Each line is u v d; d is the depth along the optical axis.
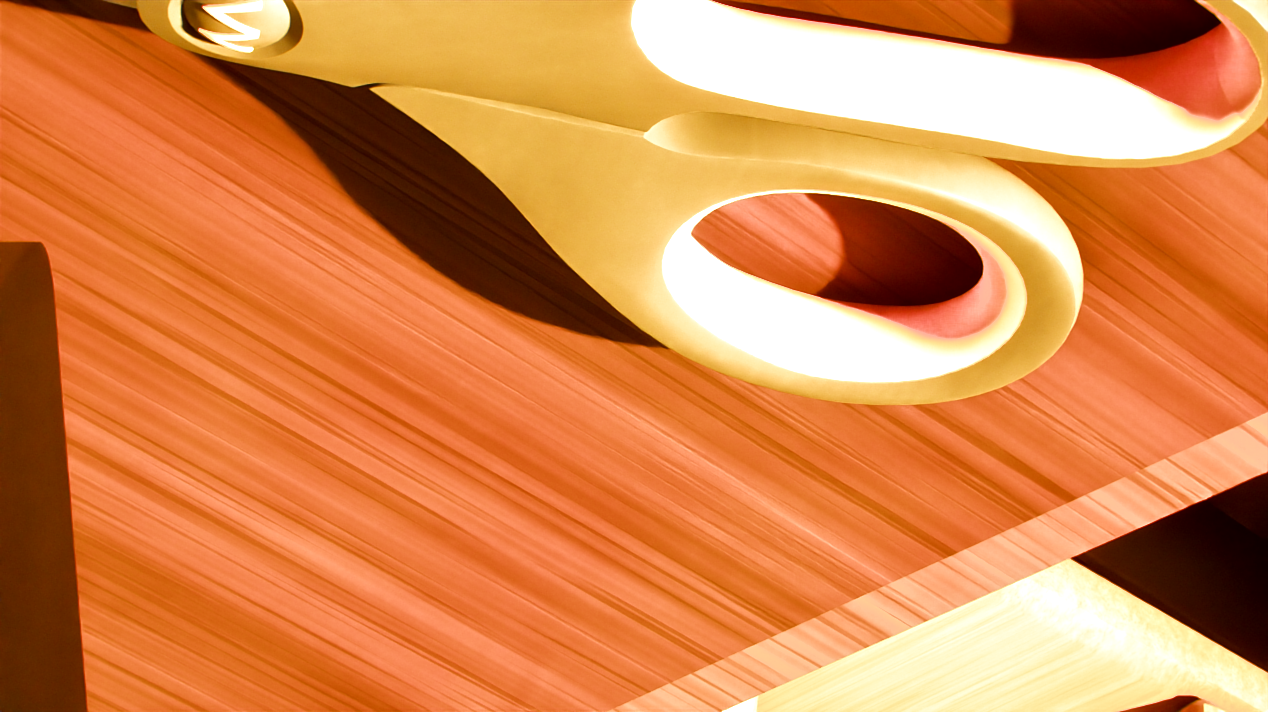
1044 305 0.395
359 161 0.404
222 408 0.448
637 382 0.434
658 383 0.434
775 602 0.473
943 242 0.406
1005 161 0.393
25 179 0.412
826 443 0.441
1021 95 0.366
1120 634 0.876
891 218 0.403
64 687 0.185
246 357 0.438
